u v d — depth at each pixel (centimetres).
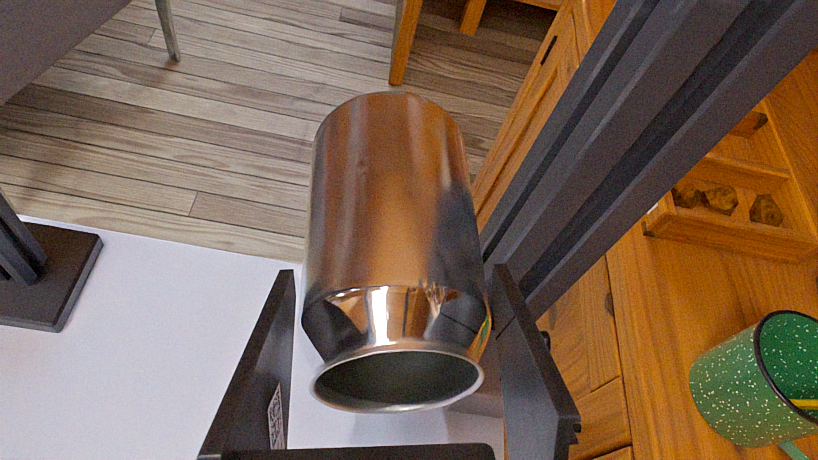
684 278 50.1
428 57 187.5
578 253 23.2
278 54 173.2
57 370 28.2
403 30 157.2
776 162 57.4
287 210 142.3
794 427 36.8
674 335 46.4
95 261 31.7
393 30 191.6
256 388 12.3
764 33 14.0
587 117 18.1
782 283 52.2
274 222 139.6
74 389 27.9
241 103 159.0
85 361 28.7
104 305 30.5
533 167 22.7
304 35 180.6
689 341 46.4
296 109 162.1
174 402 28.5
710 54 15.5
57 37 112.5
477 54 193.9
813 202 59.6
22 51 105.6
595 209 21.7
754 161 60.1
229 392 11.4
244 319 31.7
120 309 30.5
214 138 150.1
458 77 185.1
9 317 28.0
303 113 161.8
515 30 206.5
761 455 42.0
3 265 27.1
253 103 159.9
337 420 29.7
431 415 30.9
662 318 47.1
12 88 107.2
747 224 49.8
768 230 49.9
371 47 184.3
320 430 29.2
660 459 40.2
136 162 140.9
